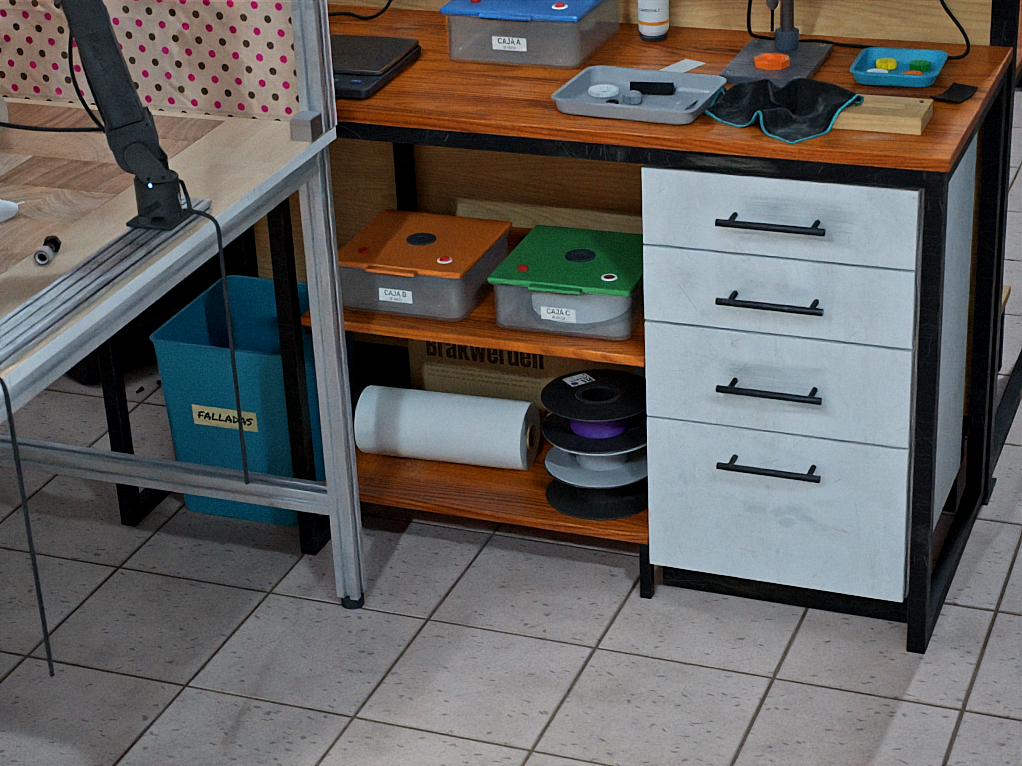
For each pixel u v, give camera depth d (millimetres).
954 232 3513
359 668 3528
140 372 4595
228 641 3621
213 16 3351
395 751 3316
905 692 3395
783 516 3490
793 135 3222
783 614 3616
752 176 3260
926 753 3249
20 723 3432
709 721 3349
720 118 3308
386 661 3543
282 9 3301
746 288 3340
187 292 4529
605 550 3835
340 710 3422
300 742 3349
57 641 3646
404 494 3782
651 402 3489
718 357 3409
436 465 3874
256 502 3668
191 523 3991
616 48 3666
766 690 3421
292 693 3472
